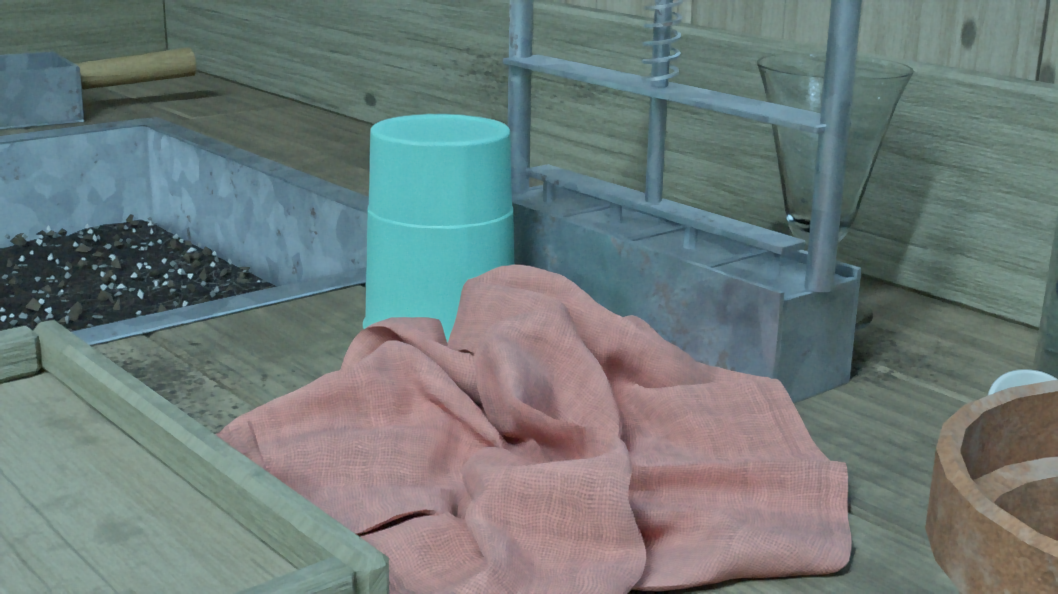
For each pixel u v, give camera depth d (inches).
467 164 23.62
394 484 19.29
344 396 20.44
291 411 20.55
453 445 20.33
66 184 41.22
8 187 40.07
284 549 16.46
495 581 16.06
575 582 16.27
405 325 21.26
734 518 17.57
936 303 27.83
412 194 23.73
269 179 36.75
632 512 16.85
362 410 20.49
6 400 21.04
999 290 26.77
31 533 17.14
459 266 24.09
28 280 36.51
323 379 20.51
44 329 21.89
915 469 20.49
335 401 20.50
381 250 24.40
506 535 17.10
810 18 30.15
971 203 26.87
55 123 42.16
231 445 18.19
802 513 18.92
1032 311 26.30
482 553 16.49
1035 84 25.61
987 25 26.85
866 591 17.15
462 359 20.87
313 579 14.81
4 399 21.07
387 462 19.44
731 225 23.61
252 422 20.60
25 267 37.60
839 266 23.23
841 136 21.38
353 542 15.55
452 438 20.39
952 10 27.39
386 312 24.64
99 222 42.25
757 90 30.53
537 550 17.11
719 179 31.96
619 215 25.83
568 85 35.41
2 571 16.25
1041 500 12.87
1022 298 26.42
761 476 19.25
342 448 19.48
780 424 21.14
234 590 15.98
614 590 16.20
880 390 23.39
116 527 17.34
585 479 16.93
